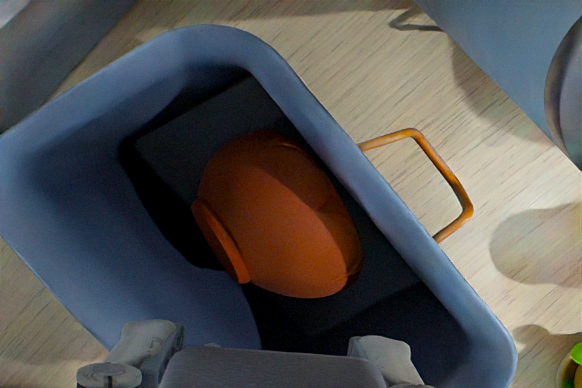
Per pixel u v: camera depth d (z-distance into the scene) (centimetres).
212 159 36.7
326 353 44.4
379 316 44.9
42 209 30.8
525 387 50.6
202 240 42.7
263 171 34.5
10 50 34.8
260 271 36.5
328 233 35.2
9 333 45.7
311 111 29.1
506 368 34.3
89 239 32.5
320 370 8.8
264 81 29.4
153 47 27.4
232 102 41.2
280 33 40.3
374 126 42.9
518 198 45.4
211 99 41.0
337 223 35.3
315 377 8.6
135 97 30.2
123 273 33.4
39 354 46.5
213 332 37.4
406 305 44.6
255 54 28.1
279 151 35.0
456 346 37.8
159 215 39.6
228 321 39.4
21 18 32.4
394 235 32.4
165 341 17.3
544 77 20.8
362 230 44.9
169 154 42.0
